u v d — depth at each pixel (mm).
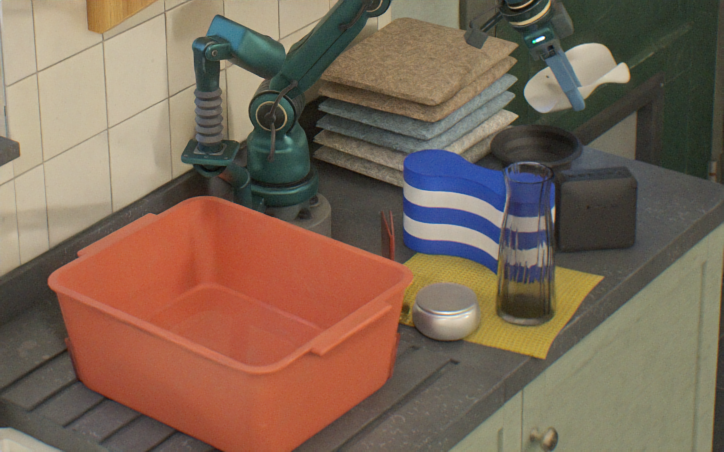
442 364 2690
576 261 2931
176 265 2797
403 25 3327
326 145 3222
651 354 3057
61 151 2859
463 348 2724
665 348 3093
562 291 2851
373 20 3410
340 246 2677
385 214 3083
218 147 2536
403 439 2532
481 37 2791
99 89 2896
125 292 2728
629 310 2946
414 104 3120
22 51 2754
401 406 2611
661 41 4312
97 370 2624
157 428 2572
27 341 2776
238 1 3108
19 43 2747
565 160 3112
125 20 2824
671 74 4368
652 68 4290
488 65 3201
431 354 2712
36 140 2812
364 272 2657
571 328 2777
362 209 3100
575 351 2836
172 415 2555
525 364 2692
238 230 2790
